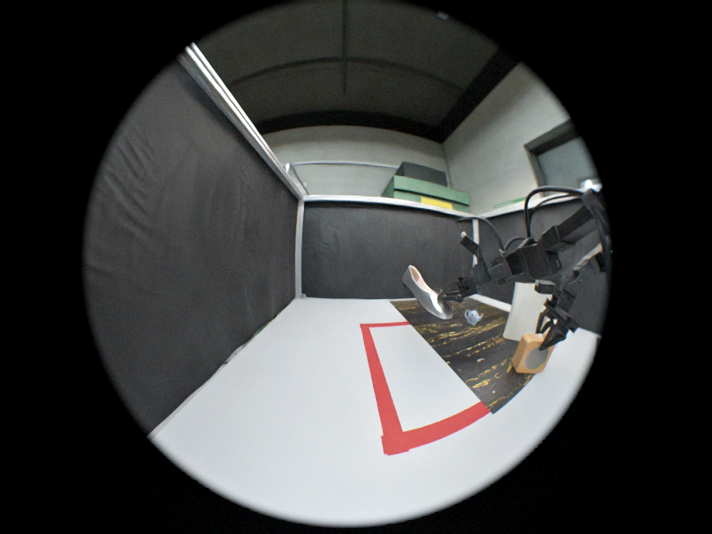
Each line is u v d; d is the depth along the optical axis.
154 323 0.076
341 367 0.288
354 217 0.836
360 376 0.257
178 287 0.136
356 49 0.429
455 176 1.423
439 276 0.865
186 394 0.079
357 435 0.113
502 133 0.495
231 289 0.297
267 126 1.439
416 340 0.390
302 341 0.389
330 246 0.836
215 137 0.153
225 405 0.111
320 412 0.157
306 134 1.474
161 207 0.092
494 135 0.597
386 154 1.515
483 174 0.944
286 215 0.654
